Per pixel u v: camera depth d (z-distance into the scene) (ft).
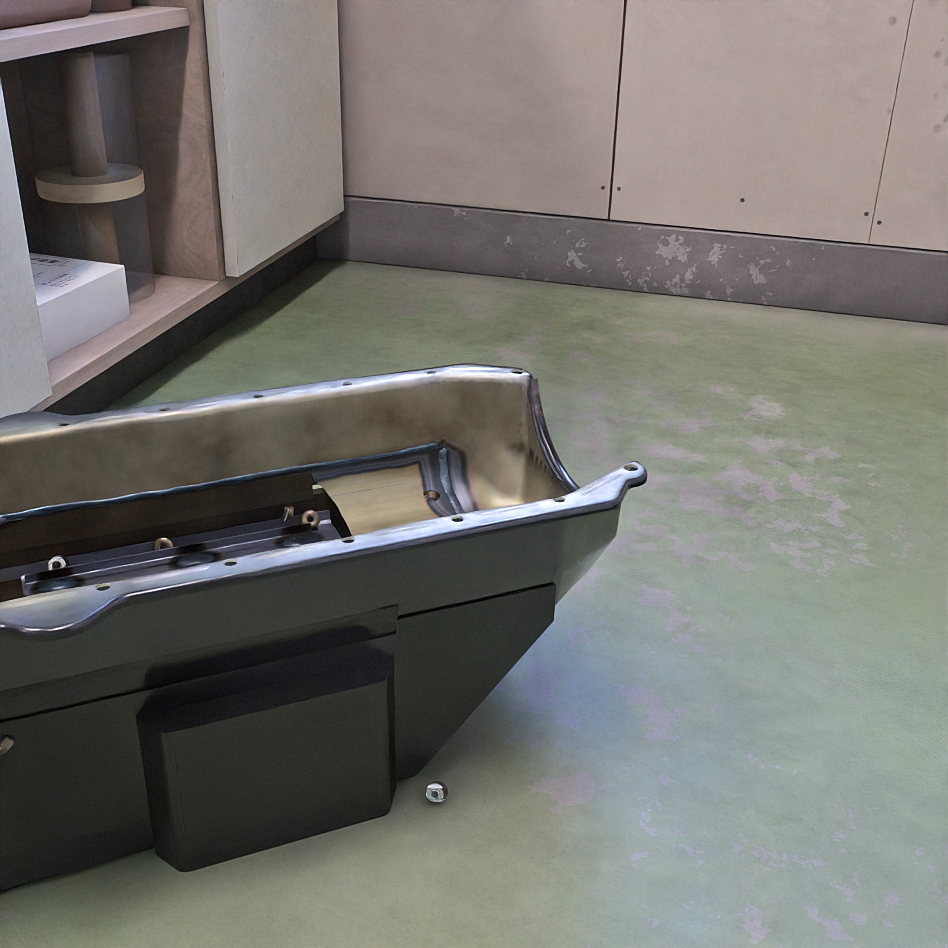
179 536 2.625
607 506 2.195
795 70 4.852
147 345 4.330
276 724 2.126
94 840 2.160
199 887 2.165
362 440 2.725
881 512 3.551
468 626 2.299
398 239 5.680
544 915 2.124
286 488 2.689
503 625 2.336
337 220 5.726
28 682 1.946
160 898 2.139
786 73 4.867
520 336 4.882
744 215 5.178
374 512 2.747
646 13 4.915
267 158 4.646
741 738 2.583
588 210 5.367
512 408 2.784
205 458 2.583
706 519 3.487
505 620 2.332
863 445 3.985
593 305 5.271
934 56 4.683
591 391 4.361
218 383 4.349
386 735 2.253
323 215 5.292
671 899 2.164
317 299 5.259
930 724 2.642
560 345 4.796
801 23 4.766
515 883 2.191
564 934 2.086
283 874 2.198
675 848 2.280
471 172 5.443
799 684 2.765
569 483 2.653
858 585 3.170
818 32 4.763
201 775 2.108
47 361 3.744
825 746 2.565
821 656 2.869
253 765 2.147
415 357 4.636
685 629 2.962
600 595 3.096
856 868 2.244
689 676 2.784
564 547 2.298
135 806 2.164
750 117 4.985
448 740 2.555
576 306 5.253
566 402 4.262
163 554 2.575
